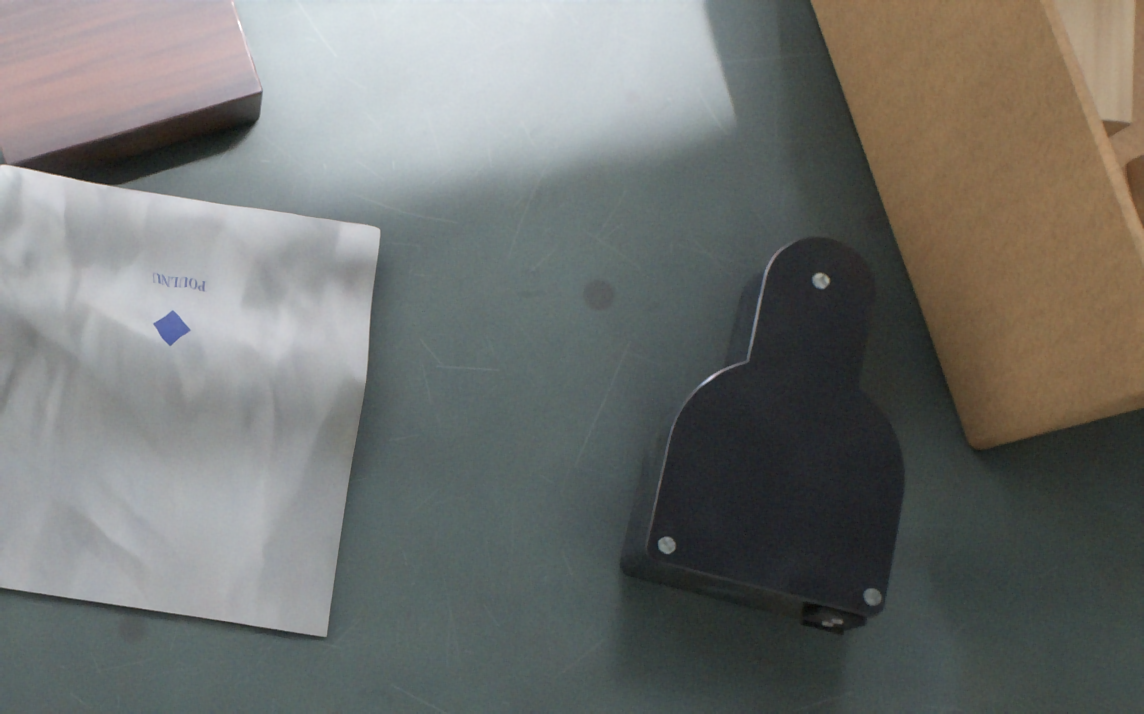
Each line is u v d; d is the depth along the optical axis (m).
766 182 0.462
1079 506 0.444
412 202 0.463
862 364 0.419
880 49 0.438
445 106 0.468
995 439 0.432
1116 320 0.368
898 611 0.439
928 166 0.430
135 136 0.450
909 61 0.426
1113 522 0.443
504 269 0.459
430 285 0.458
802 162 0.463
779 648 0.438
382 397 0.453
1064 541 0.442
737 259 0.458
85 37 0.450
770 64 0.468
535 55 0.470
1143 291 0.356
